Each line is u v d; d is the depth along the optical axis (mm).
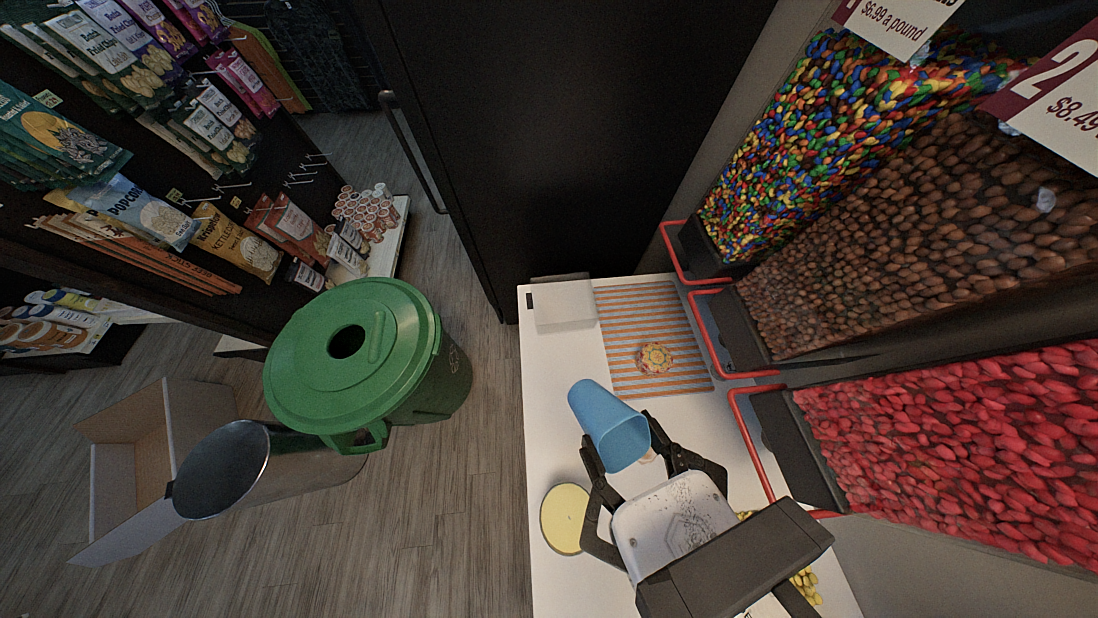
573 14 444
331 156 2561
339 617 1075
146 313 1040
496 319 1707
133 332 1654
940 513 229
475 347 1618
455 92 528
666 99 575
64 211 735
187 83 1003
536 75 515
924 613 372
